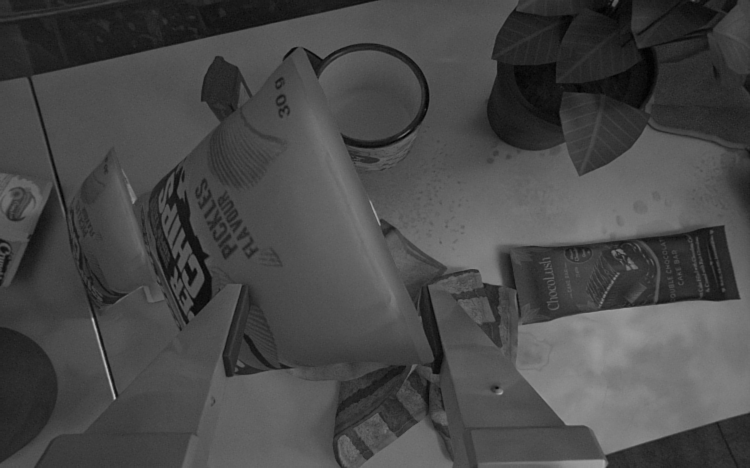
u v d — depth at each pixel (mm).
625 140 317
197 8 855
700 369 478
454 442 130
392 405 454
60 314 456
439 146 494
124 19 1369
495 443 115
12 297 455
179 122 484
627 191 497
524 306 461
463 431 118
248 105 164
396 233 453
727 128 505
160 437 111
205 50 494
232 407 453
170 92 487
